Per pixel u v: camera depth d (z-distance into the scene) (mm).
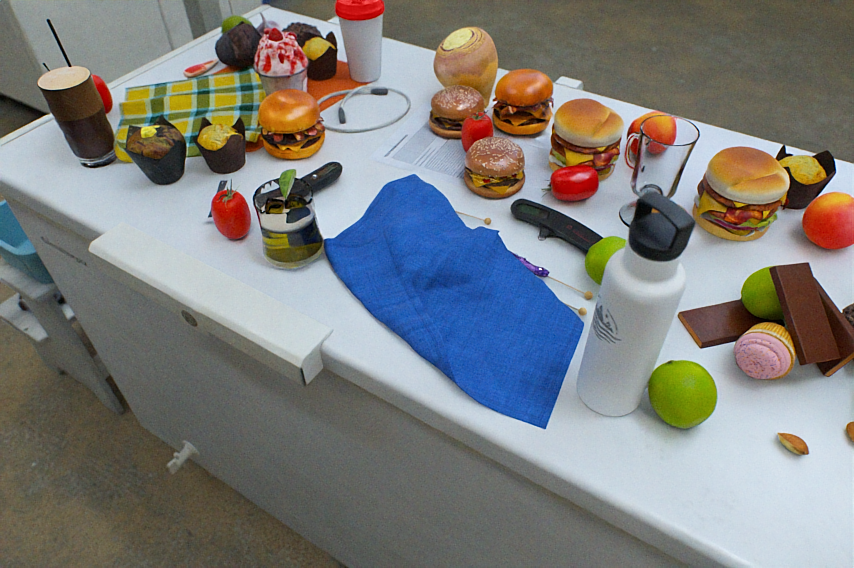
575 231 887
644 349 615
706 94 2919
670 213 530
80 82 965
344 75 1261
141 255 896
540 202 970
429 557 1083
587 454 670
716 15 3521
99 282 1152
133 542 1508
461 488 848
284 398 1001
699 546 604
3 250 1346
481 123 1007
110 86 1254
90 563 1475
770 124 2731
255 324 801
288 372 790
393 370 752
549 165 1034
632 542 695
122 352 1353
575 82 1224
